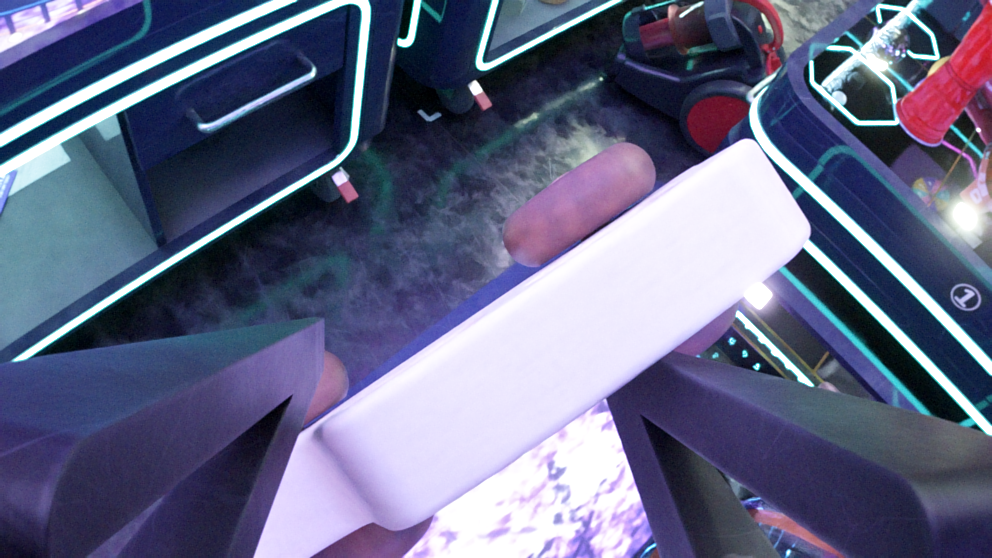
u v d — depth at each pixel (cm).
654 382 10.3
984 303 70.8
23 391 5.4
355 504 11.5
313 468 11.8
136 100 71.1
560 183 14.4
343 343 114.6
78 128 67.4
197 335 8.9
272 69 85.2
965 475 5.2
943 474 5.3
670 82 147.4
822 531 6.2
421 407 9.7
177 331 109.1
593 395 9.8
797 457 6.7
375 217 127.7
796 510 6.6
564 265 10.0
